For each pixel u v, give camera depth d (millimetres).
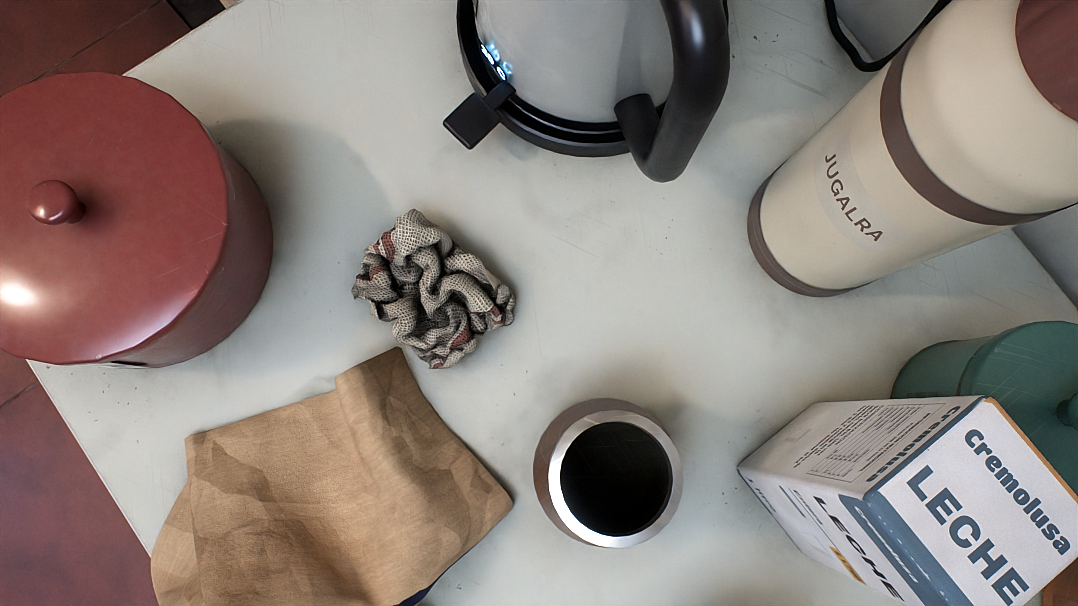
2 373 1246
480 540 469
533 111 495
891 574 336
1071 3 226
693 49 318
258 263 481
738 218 513
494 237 509
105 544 1210
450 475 463
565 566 480
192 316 432
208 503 453
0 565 1204
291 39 527
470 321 488
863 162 340
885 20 517
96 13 1336
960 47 272
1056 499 303
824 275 449
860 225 369
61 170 419
